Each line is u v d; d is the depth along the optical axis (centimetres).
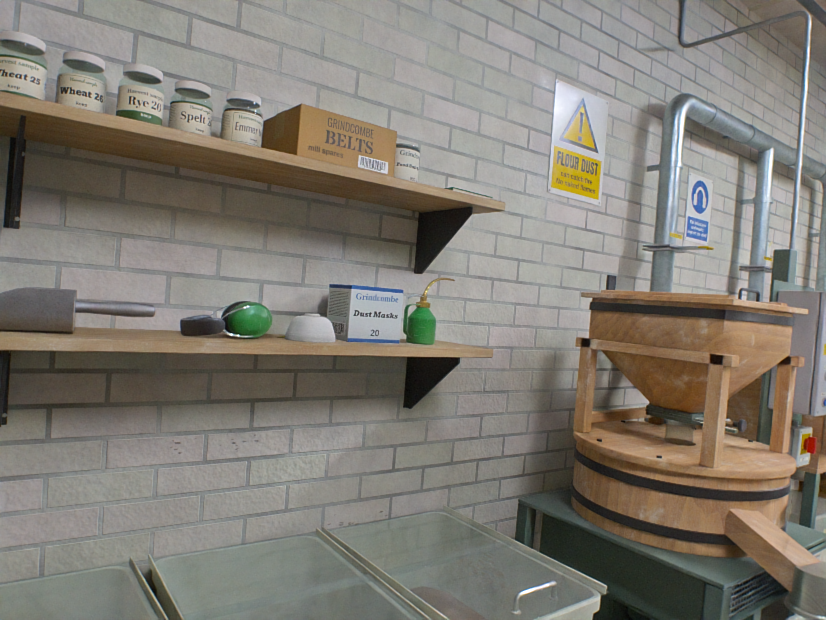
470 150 187.4
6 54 101.5
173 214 136.7
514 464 207.9
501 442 203.4
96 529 130.9
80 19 122.9
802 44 316.9
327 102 157.6
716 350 151.2
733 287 291.8
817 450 222.8
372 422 172.2
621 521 160.3
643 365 172.4
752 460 161.5
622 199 234.7
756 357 160.4
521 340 206.0
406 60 171.4
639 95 237.4
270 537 155.7
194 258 140.1
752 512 150.5
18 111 97.7
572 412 224.6
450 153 182.8
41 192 121.0
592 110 220.2
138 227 132.4
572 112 213.7
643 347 166.8
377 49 165.5
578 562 172.6
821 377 186.0
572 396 224.0
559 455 221.7
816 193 345.1
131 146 118.3
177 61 134.9
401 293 153.7
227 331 133.9
